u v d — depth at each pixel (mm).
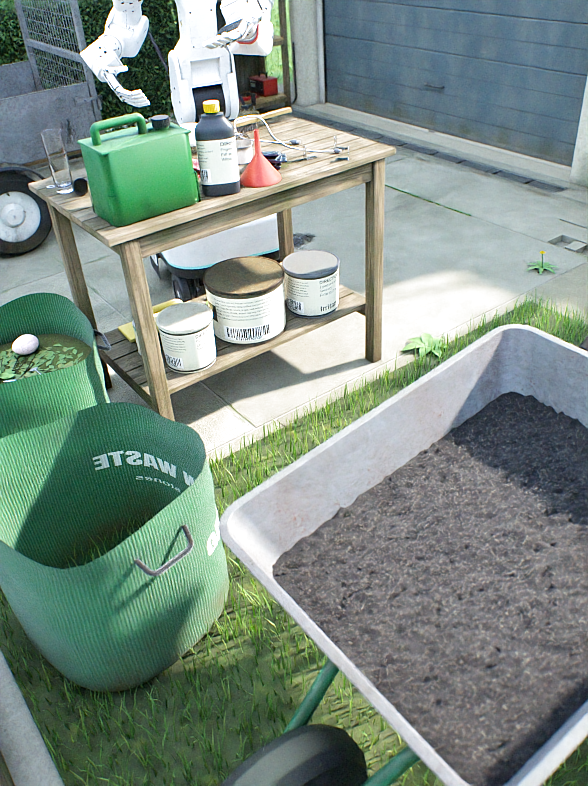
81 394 1918
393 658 1103
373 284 2395
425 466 1399
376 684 1082
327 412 2354
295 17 5193
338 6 5036
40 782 1438
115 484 1875
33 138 3437
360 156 2125
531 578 1175
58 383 1860
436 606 1165
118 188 1737
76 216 1872
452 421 1459
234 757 1448
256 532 1254
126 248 1780
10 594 1525
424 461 1412
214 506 1591
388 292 3010
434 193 3890
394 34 4723
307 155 2163
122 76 4790
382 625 1156
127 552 1345
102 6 4492
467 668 1075
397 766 1124
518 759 966
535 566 1188
